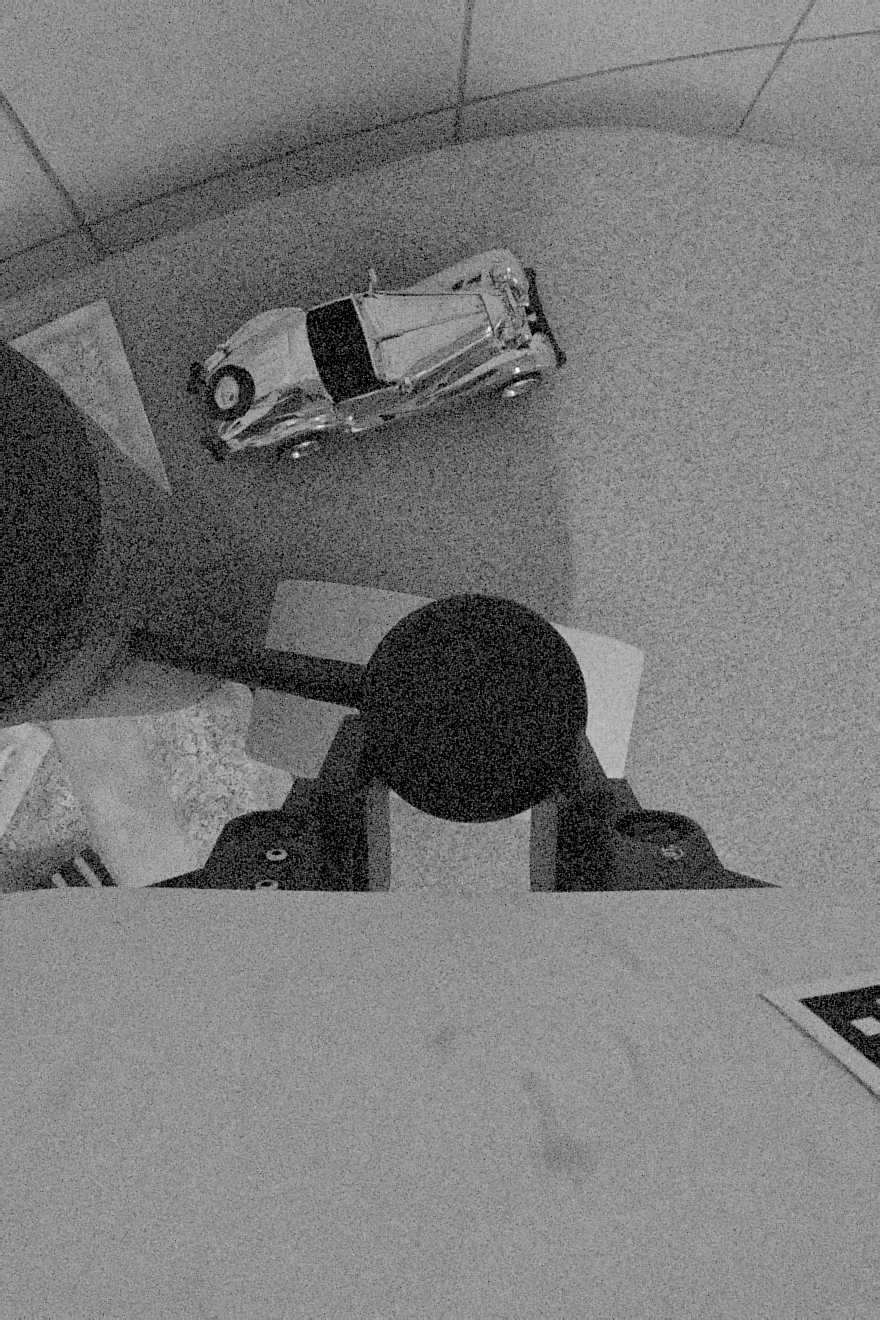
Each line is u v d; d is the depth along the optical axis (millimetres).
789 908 68
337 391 283
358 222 314
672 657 309
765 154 320
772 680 309
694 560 311
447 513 309
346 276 312
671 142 319
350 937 63
